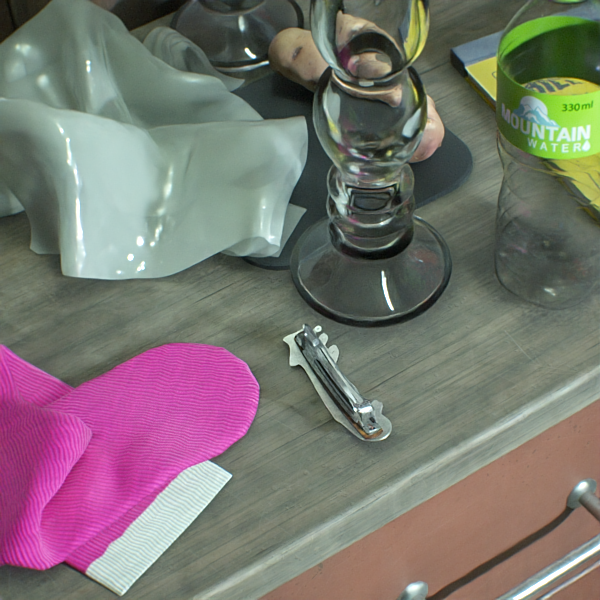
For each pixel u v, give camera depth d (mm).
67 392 841
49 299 896
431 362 845
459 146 959
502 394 827
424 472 798
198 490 791
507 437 822
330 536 782
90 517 778
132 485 789
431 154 944
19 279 908
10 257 921
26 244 928
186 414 825
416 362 846
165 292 894
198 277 900
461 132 973
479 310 869
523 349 847
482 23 1049
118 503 785
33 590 760
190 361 851
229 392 834
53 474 774
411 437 811
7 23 1036
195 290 893
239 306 882
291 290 889
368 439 801
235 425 818
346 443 811
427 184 937
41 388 844
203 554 769
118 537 774
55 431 790
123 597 754
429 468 799
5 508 775
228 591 760
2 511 776
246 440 816
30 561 752
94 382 843
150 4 1094
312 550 780
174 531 775
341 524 781
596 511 903
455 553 876
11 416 816
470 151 955
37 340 874
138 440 809
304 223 920
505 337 854
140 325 877
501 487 862
